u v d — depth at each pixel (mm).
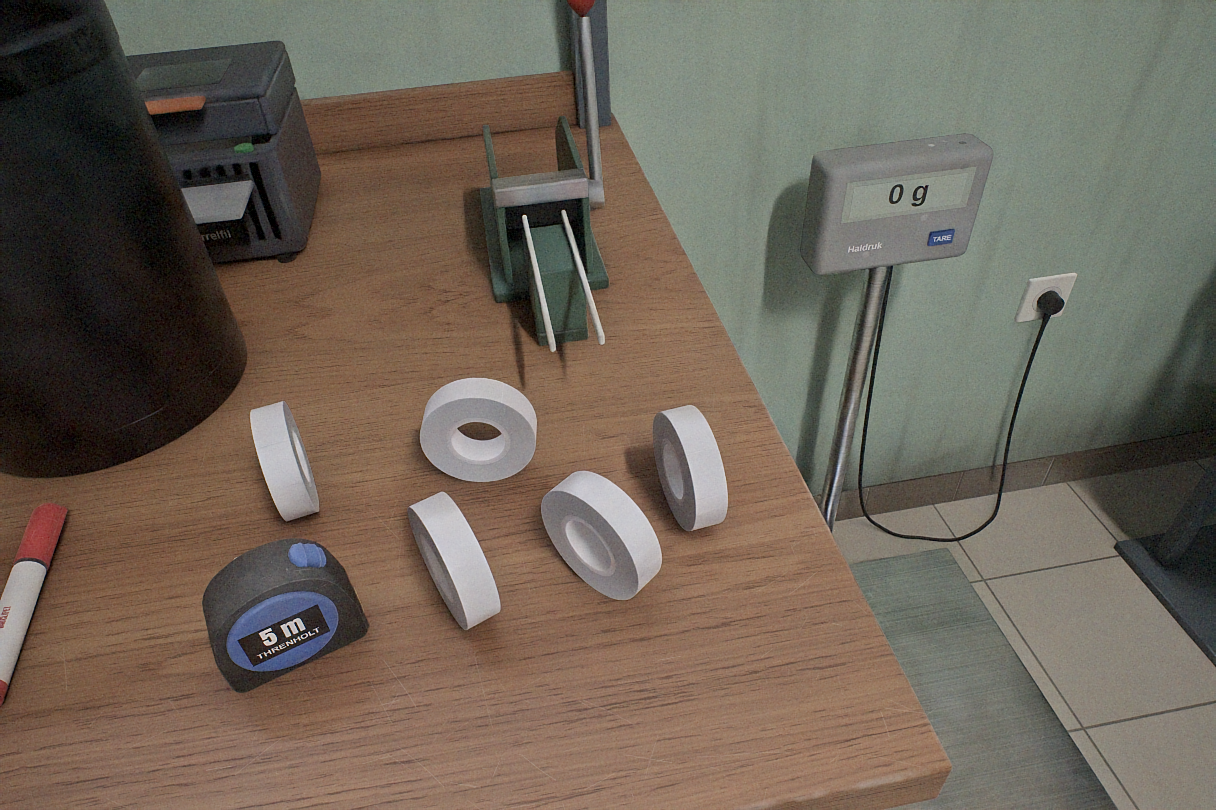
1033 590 1485
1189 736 1263
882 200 996
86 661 430
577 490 410
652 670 408
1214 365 1529
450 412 478
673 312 655
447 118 944
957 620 1354
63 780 380
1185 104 1149
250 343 652
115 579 471
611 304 668
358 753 383
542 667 413
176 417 556
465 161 908
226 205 661
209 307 568
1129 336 1438
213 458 548
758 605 435
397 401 585
